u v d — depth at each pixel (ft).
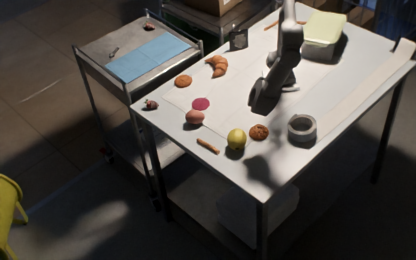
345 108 6.445
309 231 8.407
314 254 8.093
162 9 8.570
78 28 13.434
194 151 6.106
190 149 6.135
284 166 5.830
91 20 13.673
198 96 6.827
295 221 7.728
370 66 7.015
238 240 7.562
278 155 5.959
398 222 8.403
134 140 9.063
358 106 6.453
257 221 6.028
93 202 9.187
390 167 9.254
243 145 5.942
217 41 11.445
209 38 11.285
